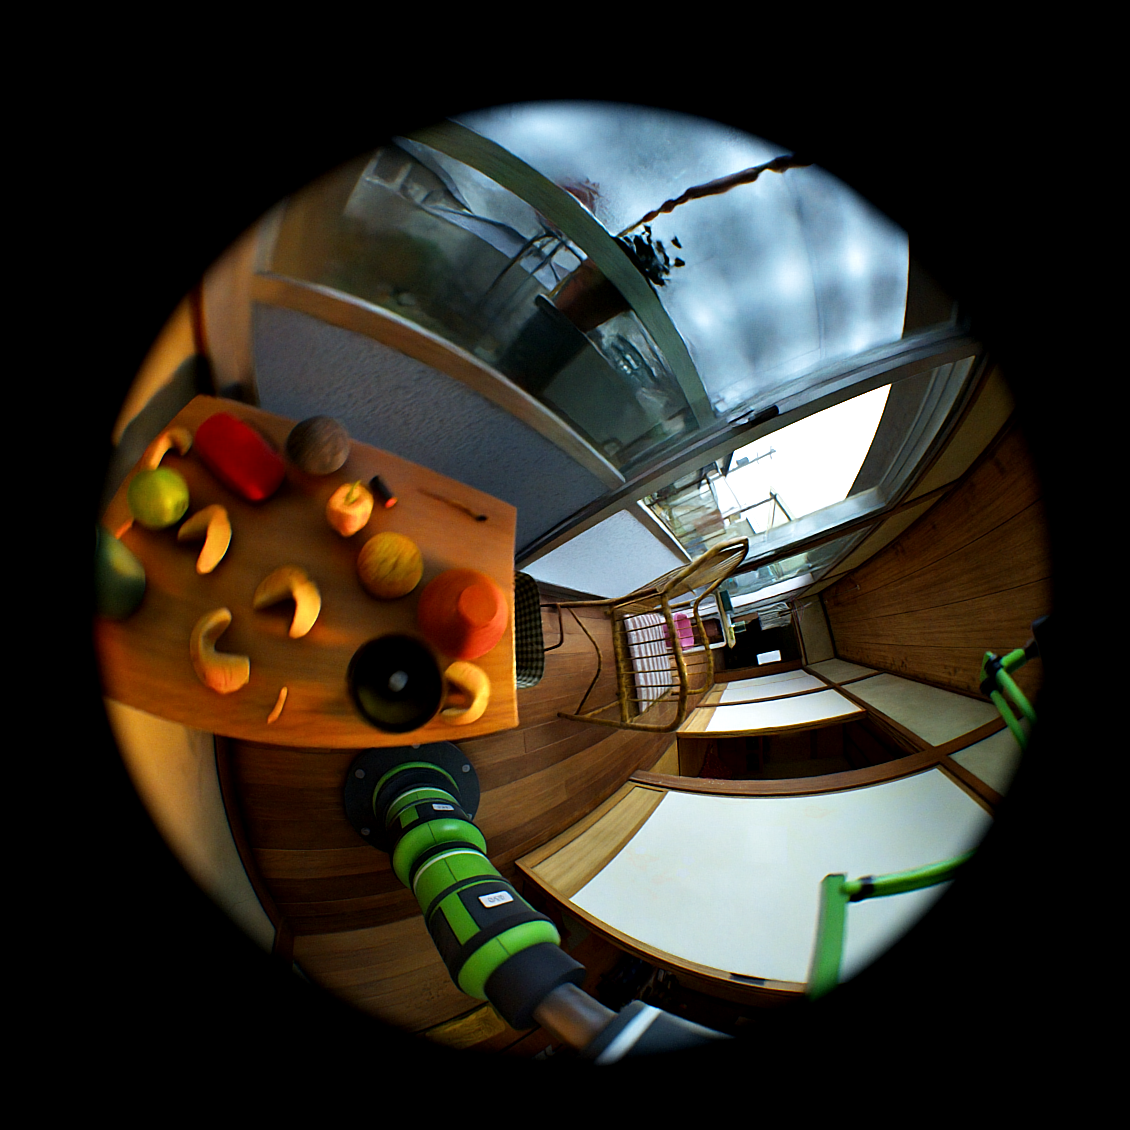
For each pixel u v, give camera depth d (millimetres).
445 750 493
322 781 230
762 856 260
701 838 463
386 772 349
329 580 149
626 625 811
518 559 782
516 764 669
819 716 966
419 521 245
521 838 527
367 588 179
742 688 2596
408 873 131
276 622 98
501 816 531
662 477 429
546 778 725
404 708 116
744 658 5591
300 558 127
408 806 256
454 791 412
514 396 275
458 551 278
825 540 682
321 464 130
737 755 2585
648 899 253
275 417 90
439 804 289
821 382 170
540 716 828
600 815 758
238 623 65
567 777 795
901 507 345
